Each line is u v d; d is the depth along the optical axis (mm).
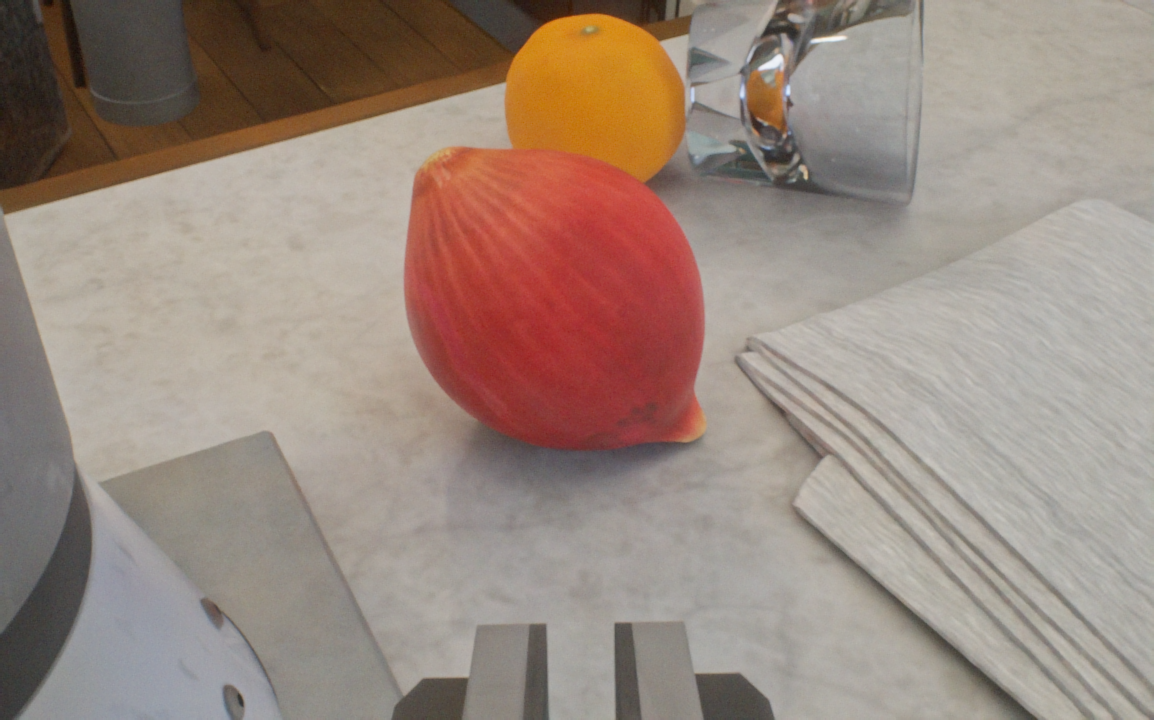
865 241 396
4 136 2208
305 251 384
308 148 431
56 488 151
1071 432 308
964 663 272
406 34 2844
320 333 354
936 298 355
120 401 330
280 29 2845
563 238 274
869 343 339
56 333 351
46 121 2320
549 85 382
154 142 2450
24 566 143
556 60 383
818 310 368
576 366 277
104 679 162
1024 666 264
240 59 2728
